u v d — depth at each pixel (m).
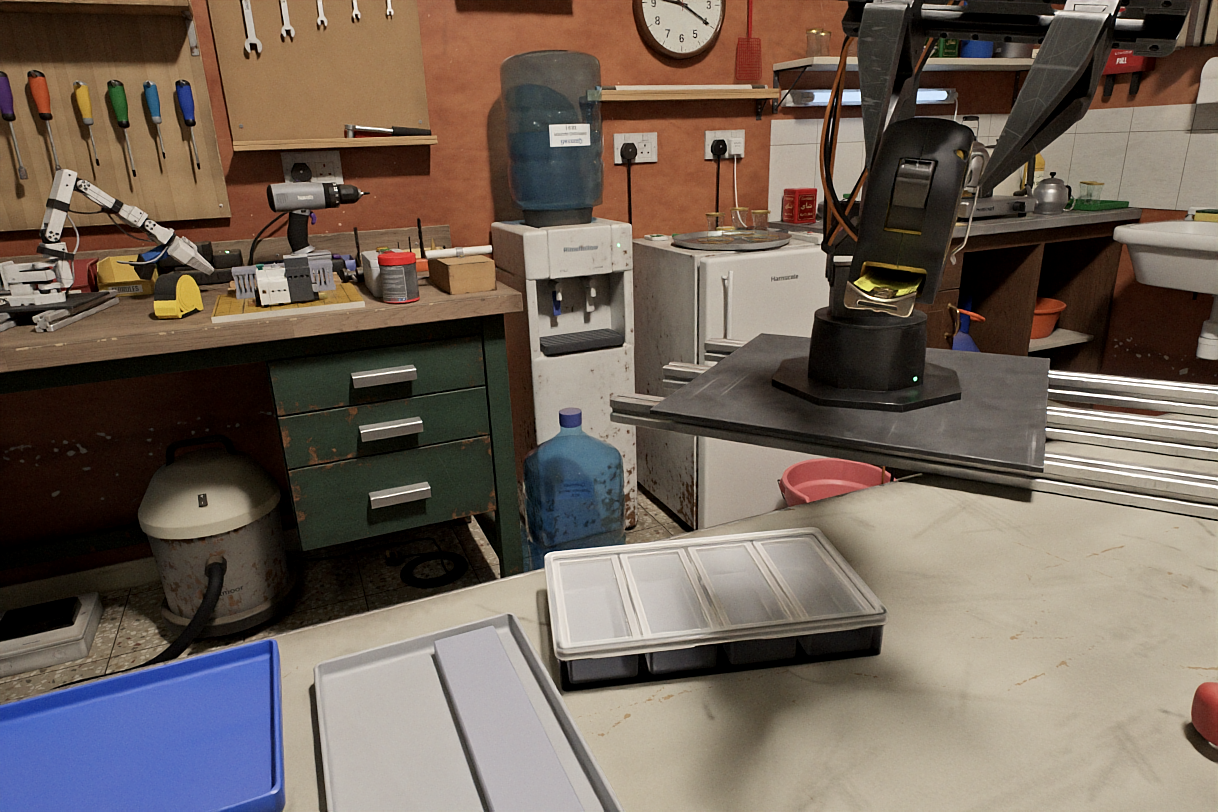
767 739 0.421
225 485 1.792
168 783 0.400
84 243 1.879
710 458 2.137
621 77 2.285
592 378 2.144
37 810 0.386
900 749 0.411
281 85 1.934
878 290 0.315
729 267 1.983
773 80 2.482
